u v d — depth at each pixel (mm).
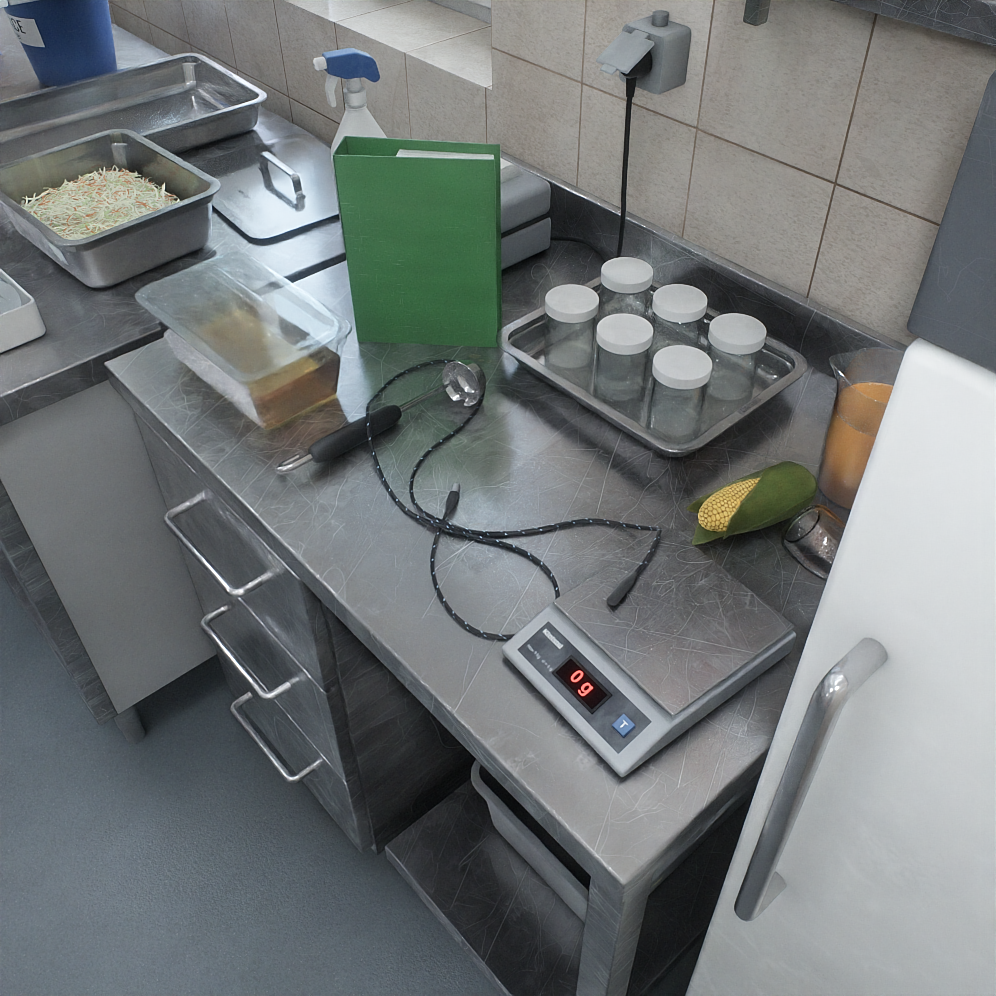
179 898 1634
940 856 607
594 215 1427
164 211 1405
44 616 1503
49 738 1861
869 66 1055
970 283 414
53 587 1486
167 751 1838
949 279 421
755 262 1301
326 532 1043
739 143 1231
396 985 1530
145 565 1590
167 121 1871
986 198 392
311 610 1100
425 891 1436
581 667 875
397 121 1779
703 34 1196
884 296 1175
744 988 914
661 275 1380
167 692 1935
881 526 517
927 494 484
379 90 1776
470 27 1755
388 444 1147
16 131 1822
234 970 1548
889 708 579
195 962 1558
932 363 448
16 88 2010
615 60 1191
